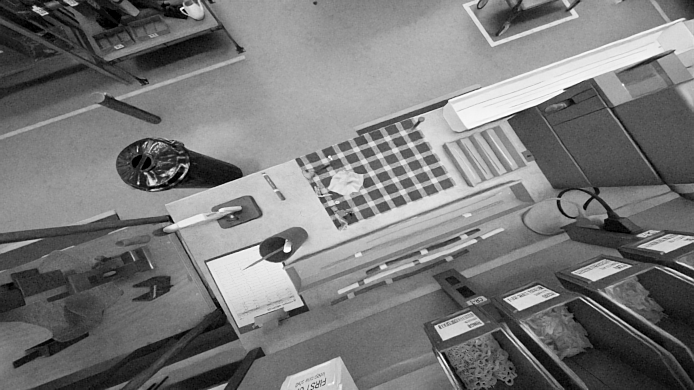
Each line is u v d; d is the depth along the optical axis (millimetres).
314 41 1408
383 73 1396
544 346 149
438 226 395
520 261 366
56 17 1133
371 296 400
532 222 414
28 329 403
